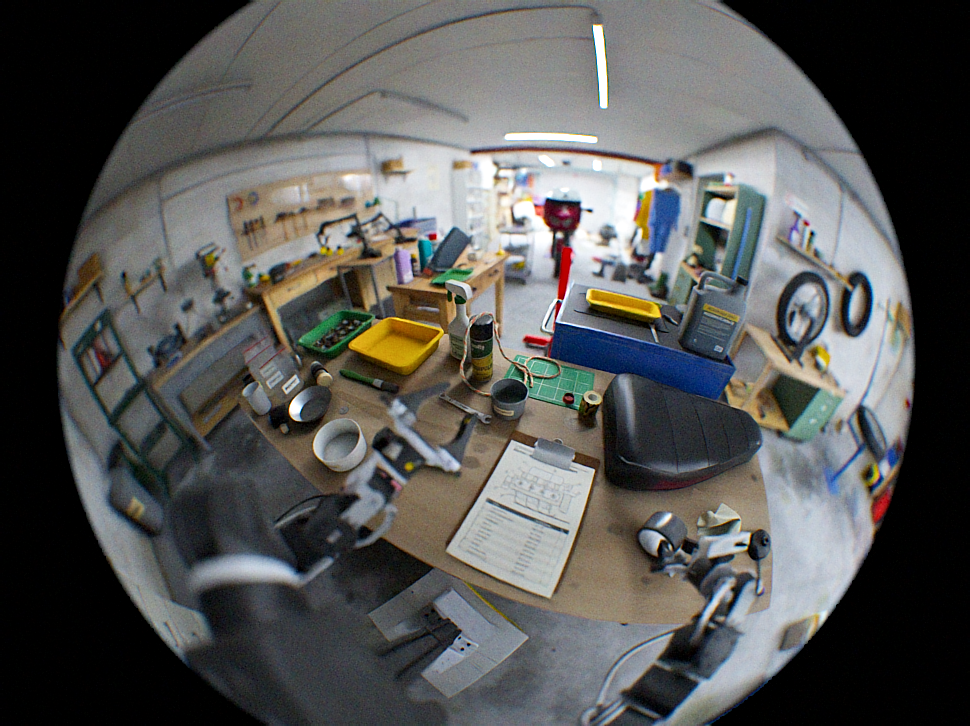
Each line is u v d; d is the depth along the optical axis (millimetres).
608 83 1023
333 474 501
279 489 1159
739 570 229
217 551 76
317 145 1826
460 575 348
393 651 153
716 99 585
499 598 817
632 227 7219
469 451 571
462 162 4136
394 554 974
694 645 82
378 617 453
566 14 350
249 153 1179
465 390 735
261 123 925
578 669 473
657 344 704
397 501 465
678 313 867
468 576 347
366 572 875
